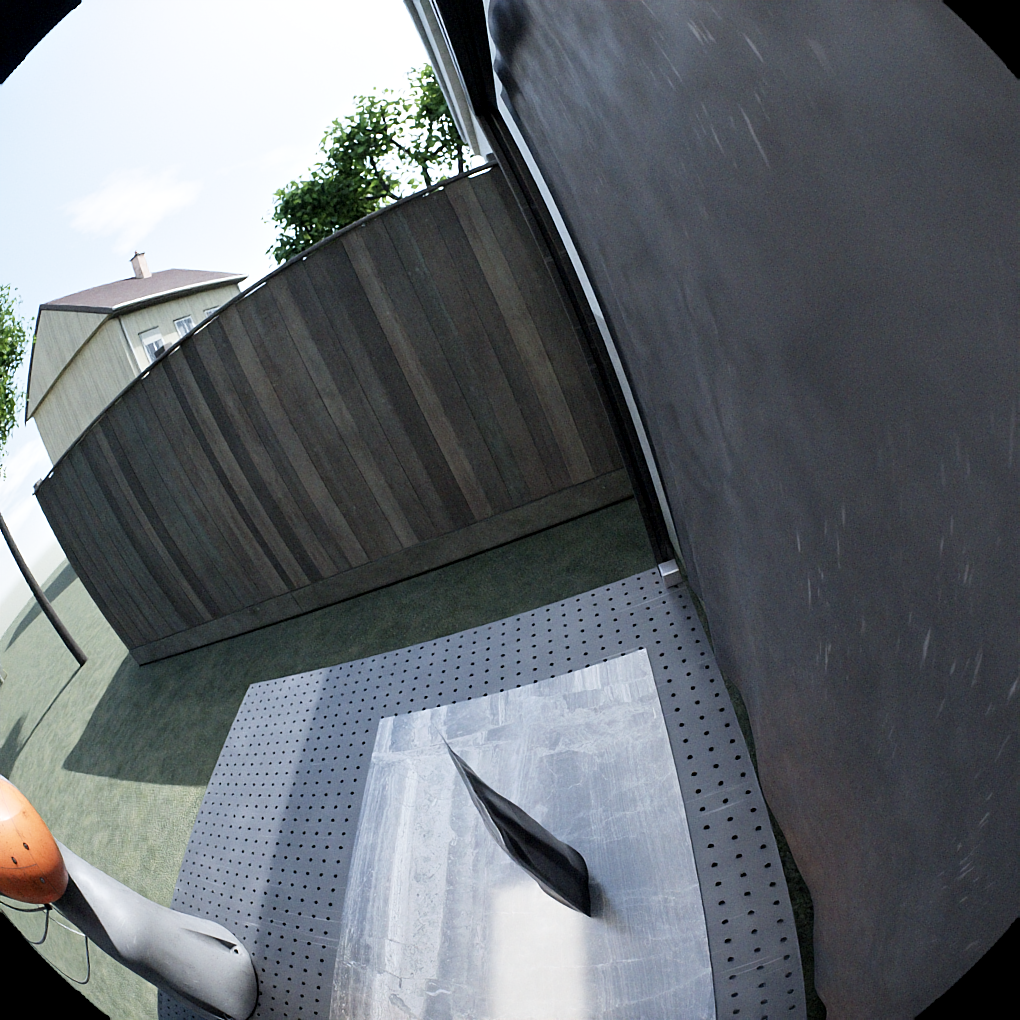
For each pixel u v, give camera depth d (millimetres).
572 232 584
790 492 187
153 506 2507
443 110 8267
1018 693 52
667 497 754
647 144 166
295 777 684
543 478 2467
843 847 196
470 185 1871
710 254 169
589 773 535
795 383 147
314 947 378
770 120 83
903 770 122
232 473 2425
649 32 96
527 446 2397
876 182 64
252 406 2278
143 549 2640
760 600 286
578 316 627
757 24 57
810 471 160
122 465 2380
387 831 545
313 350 2176
